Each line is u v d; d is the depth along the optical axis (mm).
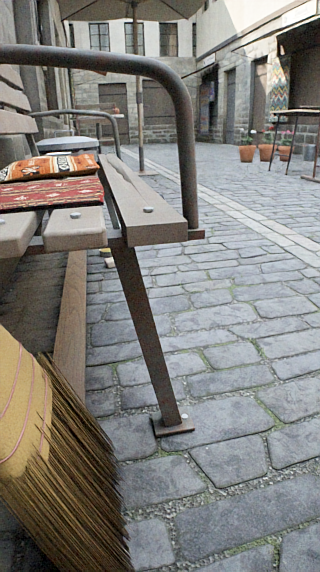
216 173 4247
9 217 491
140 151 4266
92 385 805
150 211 479
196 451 629
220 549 469
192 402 750
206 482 576
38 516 304
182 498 551
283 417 695
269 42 7294
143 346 569
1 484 298
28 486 295
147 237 430
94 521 386
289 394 752
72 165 887
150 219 445
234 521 506
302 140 6779
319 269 1390
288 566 436
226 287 1268
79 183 723
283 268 1405
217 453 622
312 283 1269
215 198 2800
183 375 830
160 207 509
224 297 1189
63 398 494
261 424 682
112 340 972
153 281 1351
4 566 445
